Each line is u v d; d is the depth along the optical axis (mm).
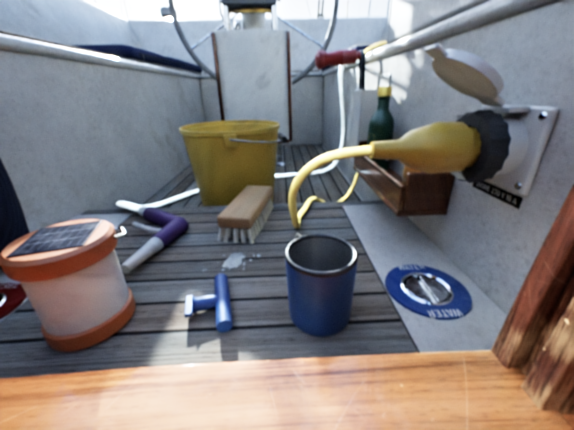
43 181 553
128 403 224
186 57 1776
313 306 287
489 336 305
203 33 1744
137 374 246
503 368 246
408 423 207
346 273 274
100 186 718
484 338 303
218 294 350
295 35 1767
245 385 234
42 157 553
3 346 309
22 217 450
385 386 231
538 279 217
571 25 253
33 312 354
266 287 387
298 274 279
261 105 1187
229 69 1126
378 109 603
